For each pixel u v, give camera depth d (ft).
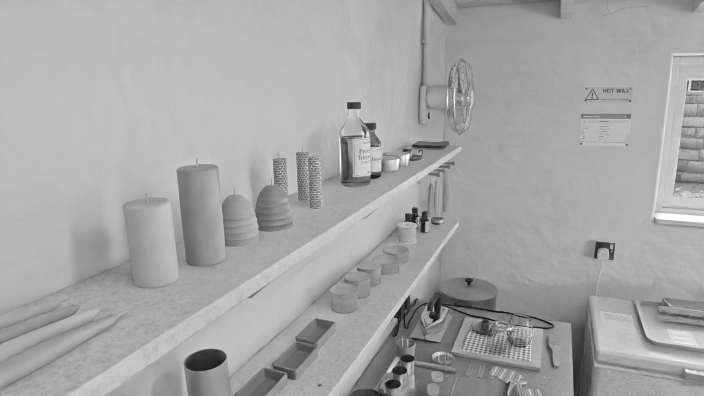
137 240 1.792
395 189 3.597
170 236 1.859
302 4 3.416
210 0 2.522
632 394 5.728
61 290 1.827
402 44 5.633
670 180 7.212
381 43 4.972
